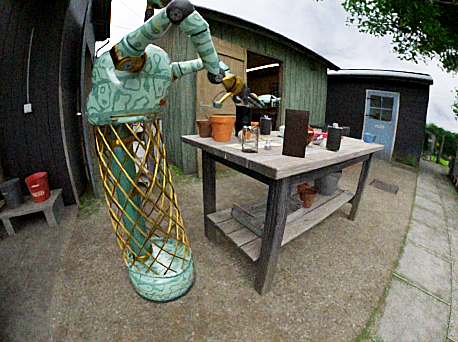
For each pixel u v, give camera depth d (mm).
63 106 1416
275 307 818
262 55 2913
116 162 698
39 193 1206
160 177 2452
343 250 1197
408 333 443
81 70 1381
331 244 1280
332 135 789
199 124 1042
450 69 2828
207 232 1359
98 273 932
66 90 1486
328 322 682
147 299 808
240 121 1079
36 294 610
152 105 614
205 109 2384
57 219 1329
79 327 553
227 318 764
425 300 572
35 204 1181
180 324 714
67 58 1356
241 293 917
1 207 975
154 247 1008
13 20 586
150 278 788
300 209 1191
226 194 2160
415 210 1634
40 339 377
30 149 1267
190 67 760
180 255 964
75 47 1608
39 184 1187
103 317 658
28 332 367
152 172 2333
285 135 650
